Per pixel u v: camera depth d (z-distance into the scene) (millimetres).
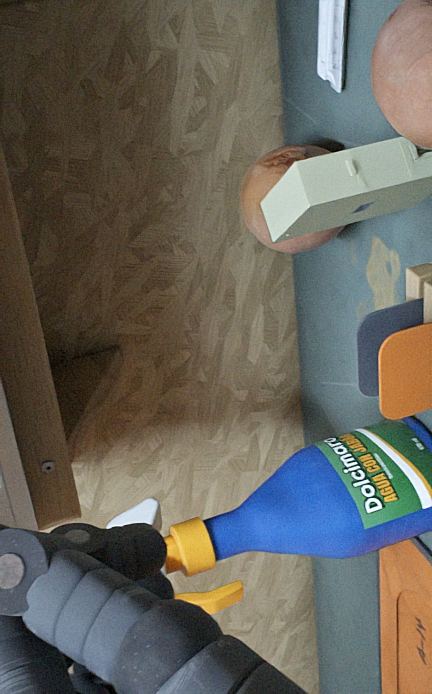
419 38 411
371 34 578
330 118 660
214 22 687
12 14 636
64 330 754
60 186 701
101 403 732
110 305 758
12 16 637
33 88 663
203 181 739
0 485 570
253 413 857
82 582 187
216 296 789
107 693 246
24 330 578
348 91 625
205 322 797
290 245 633
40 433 614
